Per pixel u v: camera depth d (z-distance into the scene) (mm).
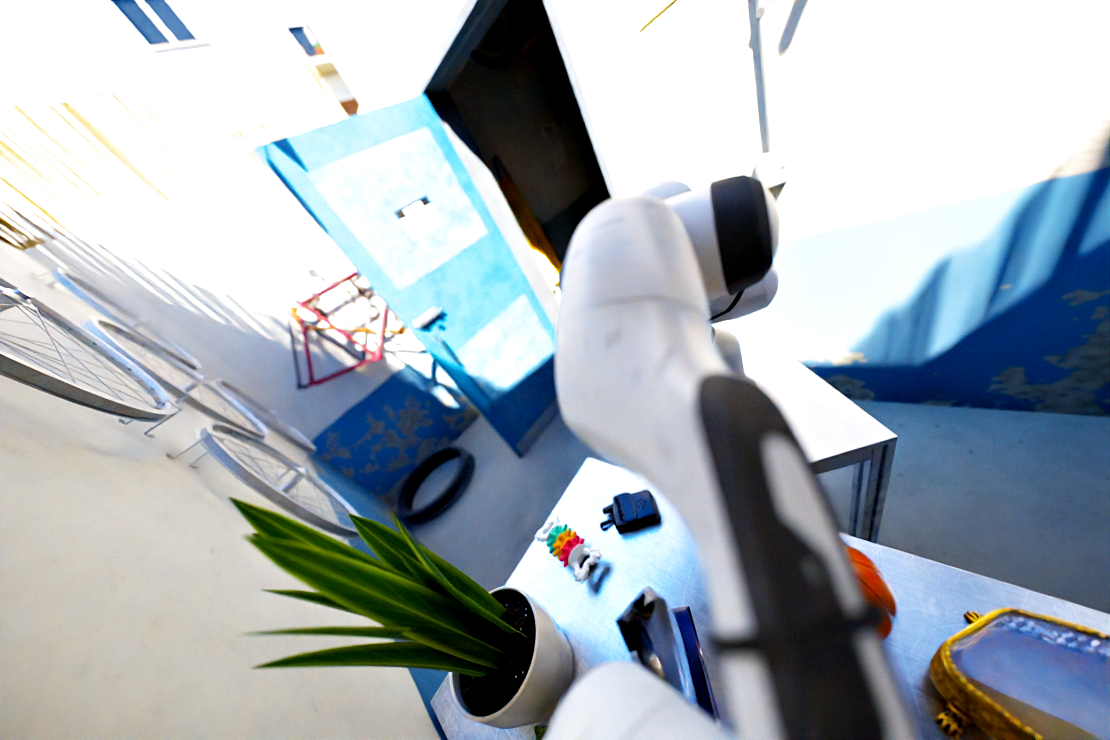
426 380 2721
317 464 1922
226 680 336
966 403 1210
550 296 2377
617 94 1145
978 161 816
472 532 1965
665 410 138
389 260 1561
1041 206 810
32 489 374
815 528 111
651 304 174
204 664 334
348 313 2282
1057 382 1025
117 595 333
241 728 304
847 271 1130
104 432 588
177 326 1726
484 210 1886
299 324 1938
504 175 2335
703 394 132
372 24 1487
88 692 249
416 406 2677
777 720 87
